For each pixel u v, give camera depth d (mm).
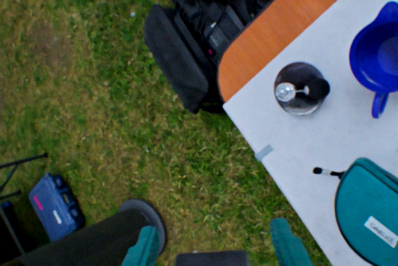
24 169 2608
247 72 758
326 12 655
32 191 2369
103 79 2030
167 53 1438
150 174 1962
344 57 652
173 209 1920
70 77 2175
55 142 2353
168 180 1905
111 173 2119
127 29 1868
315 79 606
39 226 2615
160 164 1912
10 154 2682
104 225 1800
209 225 1816
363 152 662
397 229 600
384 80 605
